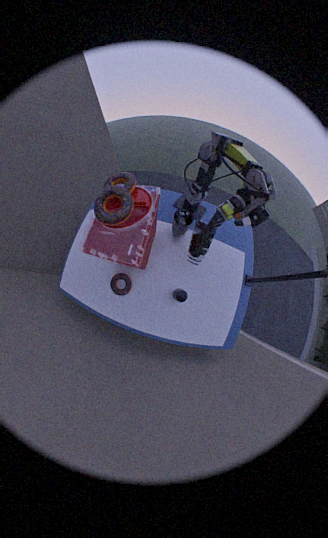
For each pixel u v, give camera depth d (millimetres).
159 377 263
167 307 429
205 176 272
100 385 163
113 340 447
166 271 459
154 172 1675
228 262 446
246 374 209
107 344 395
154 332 409
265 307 1045
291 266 1092
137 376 250
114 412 87
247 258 442
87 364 226
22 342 123
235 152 115
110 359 302
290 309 908
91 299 453
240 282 421
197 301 424
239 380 188
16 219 400
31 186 417
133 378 236
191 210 489
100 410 81
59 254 1100
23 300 298
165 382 238
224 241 469
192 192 367
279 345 773
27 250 607
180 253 470
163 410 115
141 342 513
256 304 1084
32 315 268
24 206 437
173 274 454
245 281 415
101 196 192
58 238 1017
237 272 433
